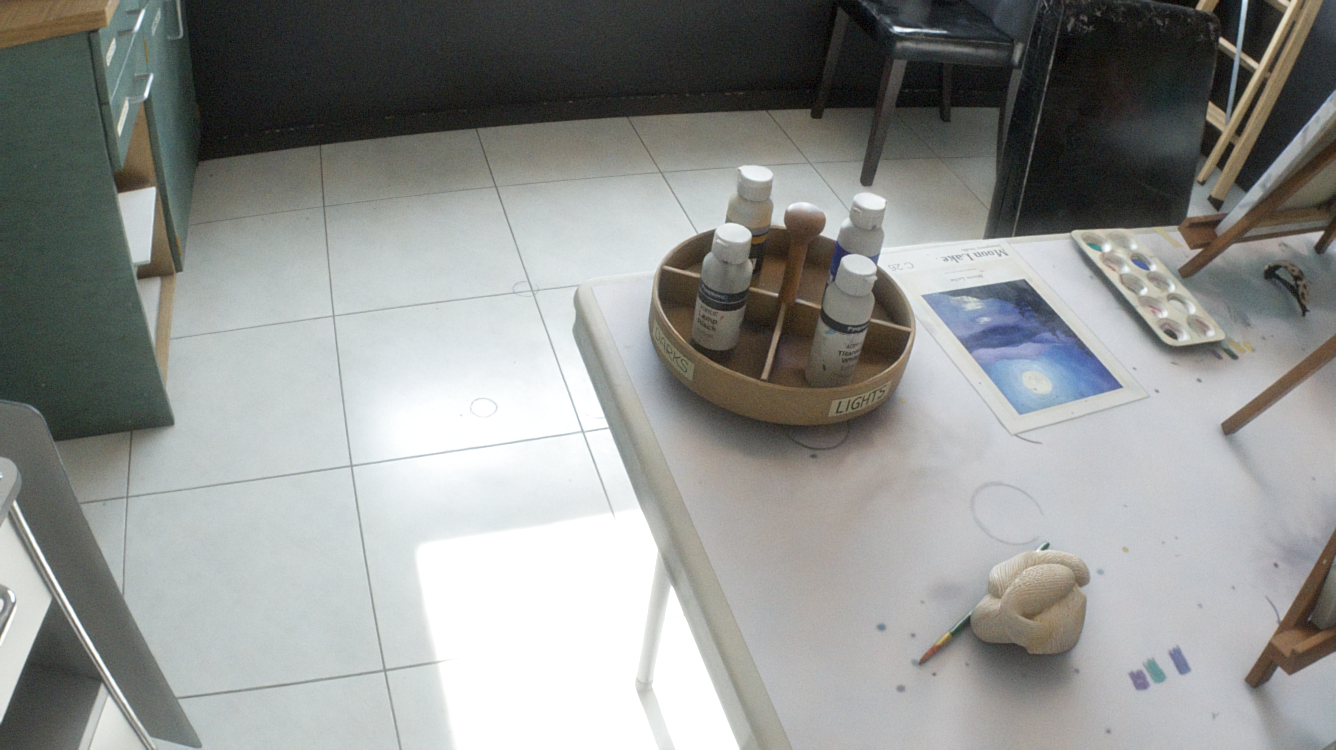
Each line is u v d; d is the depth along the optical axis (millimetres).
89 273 1520
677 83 2861
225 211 2340
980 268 1147
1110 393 1003
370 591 1590
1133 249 1220
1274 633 717
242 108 2460
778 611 761
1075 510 871
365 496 1737
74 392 1663
